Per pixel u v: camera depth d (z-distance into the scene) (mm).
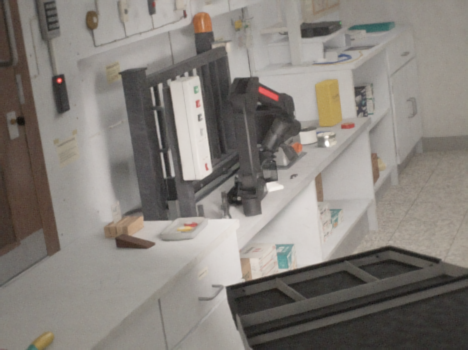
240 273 2960
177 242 2790
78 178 2977
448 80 6072
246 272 3445
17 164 2678
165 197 3298
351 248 4486
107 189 3429
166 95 2996
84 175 3010
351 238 4492
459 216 4826
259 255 3560
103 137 3416
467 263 4172
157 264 2619
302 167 3858
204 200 3565
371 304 1873
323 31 4993
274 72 4807
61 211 2880
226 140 3846
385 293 1965
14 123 2653
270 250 3640
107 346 2200
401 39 5717
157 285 2456
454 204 5034
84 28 3079
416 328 1776
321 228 4164
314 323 1841
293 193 3551
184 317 2582
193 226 2903
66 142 2919
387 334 1769
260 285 2072
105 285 2508
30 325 2295
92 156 3341
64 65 2923
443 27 5997
